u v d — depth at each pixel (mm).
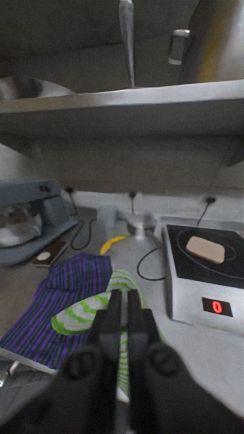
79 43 352
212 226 645
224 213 604
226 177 505
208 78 212
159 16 284
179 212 652
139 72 376
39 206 519
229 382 185
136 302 60
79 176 639
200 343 226
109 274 362
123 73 384
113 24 303
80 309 75
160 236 573
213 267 312
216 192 550
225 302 246
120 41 343
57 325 73
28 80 251
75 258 413
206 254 345
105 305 73
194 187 556
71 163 603
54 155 596
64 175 653
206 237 447
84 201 737
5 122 348
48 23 304
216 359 207
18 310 269
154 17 286
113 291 72
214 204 577
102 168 587
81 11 279
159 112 258
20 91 267
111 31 318
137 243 516
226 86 194
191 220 648
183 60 246
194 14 208
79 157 577
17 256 390
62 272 350
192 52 220
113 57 368
